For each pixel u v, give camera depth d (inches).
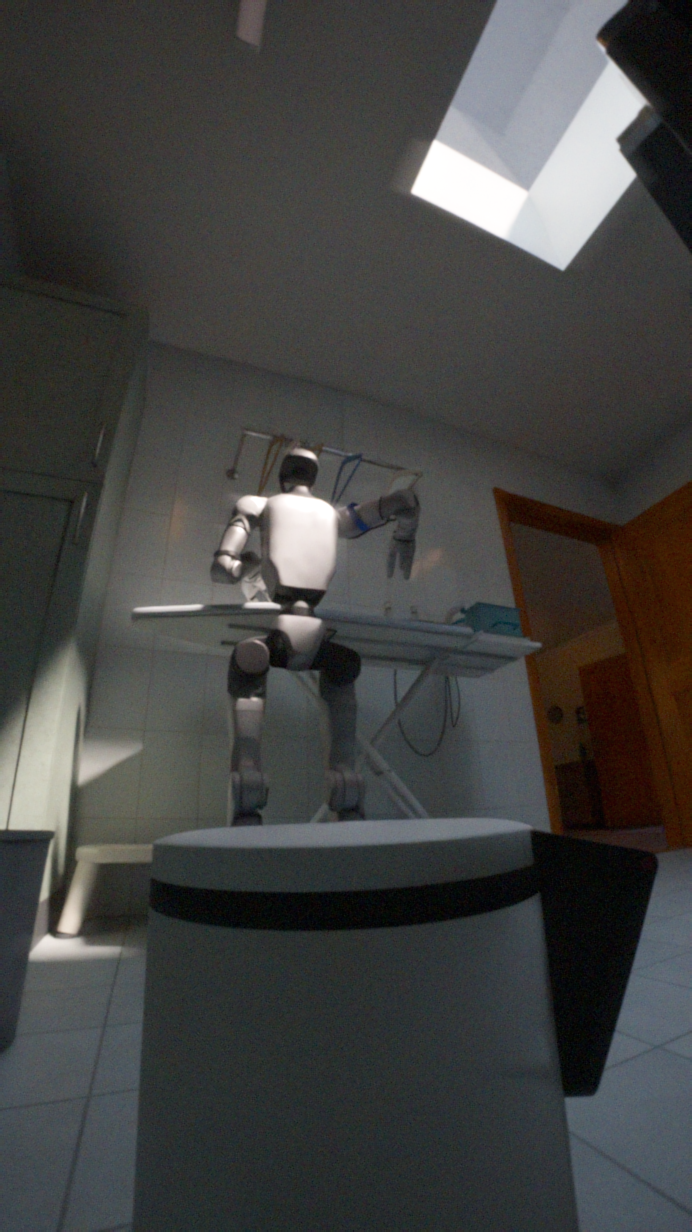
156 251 74.36
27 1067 19.21
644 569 114.57
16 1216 11.20
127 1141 14.57
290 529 49.34
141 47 51.09
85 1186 12.44
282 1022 4.87
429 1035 4.87
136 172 63.55
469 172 81.86
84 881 45.87
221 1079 4.84
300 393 99.64
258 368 97.82
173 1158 4.84
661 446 121.30
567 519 119.39
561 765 242.63
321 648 46.51
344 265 78.60
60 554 49.86
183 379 89.25
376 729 78.07
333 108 58.06
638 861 6.87
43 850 24.37
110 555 67.95
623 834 157.36
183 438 84.29
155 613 55.23
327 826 6.63
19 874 22.40
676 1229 10.08
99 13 47.97
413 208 70.25
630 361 97.41
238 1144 4.53
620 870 6.86
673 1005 22.96
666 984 25.88
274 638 45.83
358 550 89.92
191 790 64.12
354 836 5.77
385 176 65.97
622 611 121.41
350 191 67.77
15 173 61.96
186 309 84.52
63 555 49.65
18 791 40.49
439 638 65.16
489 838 6.12
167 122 58.37
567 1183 5.28
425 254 77.12
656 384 103.01
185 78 54.22
